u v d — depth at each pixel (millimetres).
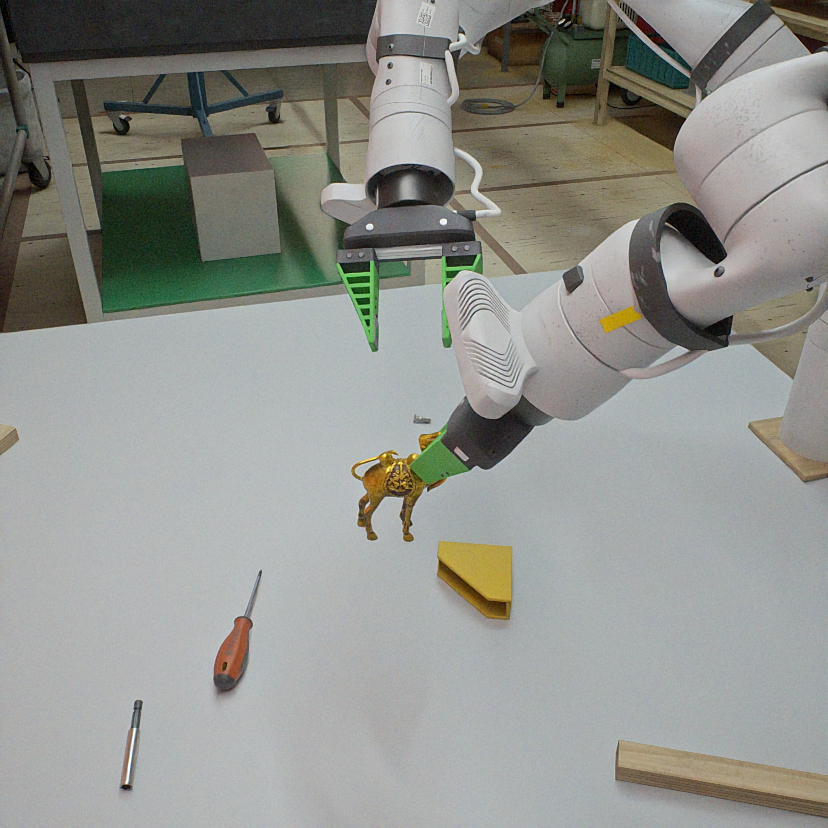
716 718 740
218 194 2580
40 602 849
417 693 761
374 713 743
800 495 990
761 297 411
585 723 735
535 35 5938
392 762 704
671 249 447
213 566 892
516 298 1408
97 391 1170
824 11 3333
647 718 740
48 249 3342
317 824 659
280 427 1101
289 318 1348
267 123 4802
